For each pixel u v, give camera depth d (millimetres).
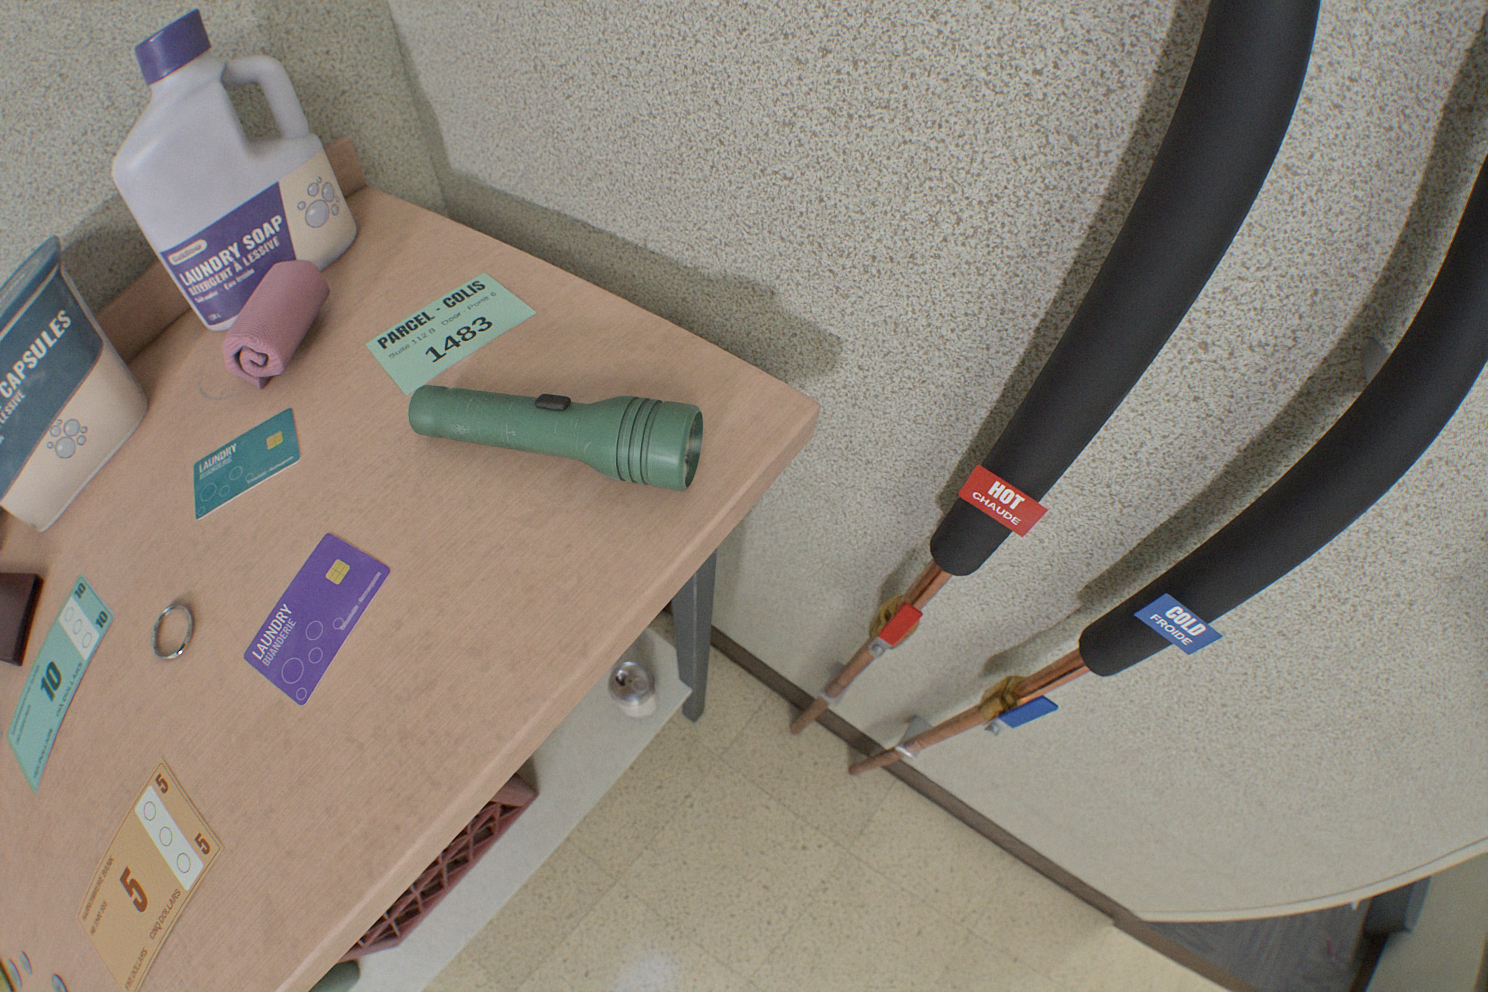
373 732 244
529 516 302
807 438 354
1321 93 88
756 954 883
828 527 603
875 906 916
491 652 265
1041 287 277
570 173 456
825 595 716
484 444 313
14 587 265
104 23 179
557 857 978
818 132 296
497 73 407
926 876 937
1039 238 257
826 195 327
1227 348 216
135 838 203
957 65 217
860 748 1059
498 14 352
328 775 233
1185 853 531
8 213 211
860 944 881
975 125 235
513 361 360
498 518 301
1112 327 207
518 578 284
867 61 244
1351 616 221
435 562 289
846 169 304
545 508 304
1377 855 234
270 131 401
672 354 359
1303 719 292
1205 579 252
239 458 328
